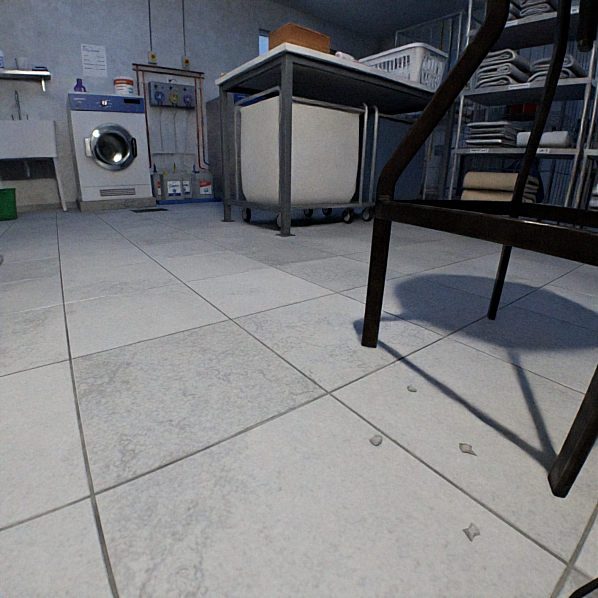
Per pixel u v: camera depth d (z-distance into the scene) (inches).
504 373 21.29
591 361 22.38
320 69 63.50
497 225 13.69
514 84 67.62
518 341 25.60
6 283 39.11
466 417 17.33
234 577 9.98
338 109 75.46
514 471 13.76
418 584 9.66
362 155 83.14
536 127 21.72
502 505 12.20
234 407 18.25
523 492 12.69
